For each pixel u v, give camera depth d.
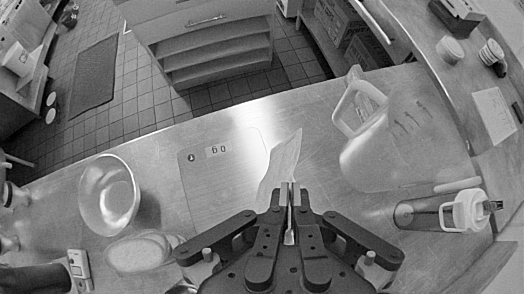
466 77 0.622
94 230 0.336
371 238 0.107
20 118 1.126
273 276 0.086
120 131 1.401
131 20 0.785
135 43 1.686
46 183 0.411
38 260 0.326
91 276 0.350
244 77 1.592
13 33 0.924
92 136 1.370
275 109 0.523
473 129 0.547
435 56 0.636
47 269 0.268
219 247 0.111
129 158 0.462
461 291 0.332
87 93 1.488
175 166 0.465
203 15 0.939
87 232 0.388
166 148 0.477
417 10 0.726
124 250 0.273
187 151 0.460
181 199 0.442
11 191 0.300
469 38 0.718
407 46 0.707
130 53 1.645
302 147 0.496
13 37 0.862
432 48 0.649
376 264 0.096
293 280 0.085
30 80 0.995
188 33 1.173
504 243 0.371
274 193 0.167
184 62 1.274
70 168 0.437
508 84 0.654
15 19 0.910
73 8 1.755
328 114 0.527
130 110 1.461
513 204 0.464
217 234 0.114
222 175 0.447
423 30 0.680
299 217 0.130
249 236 0.131
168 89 1.532
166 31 0.942
